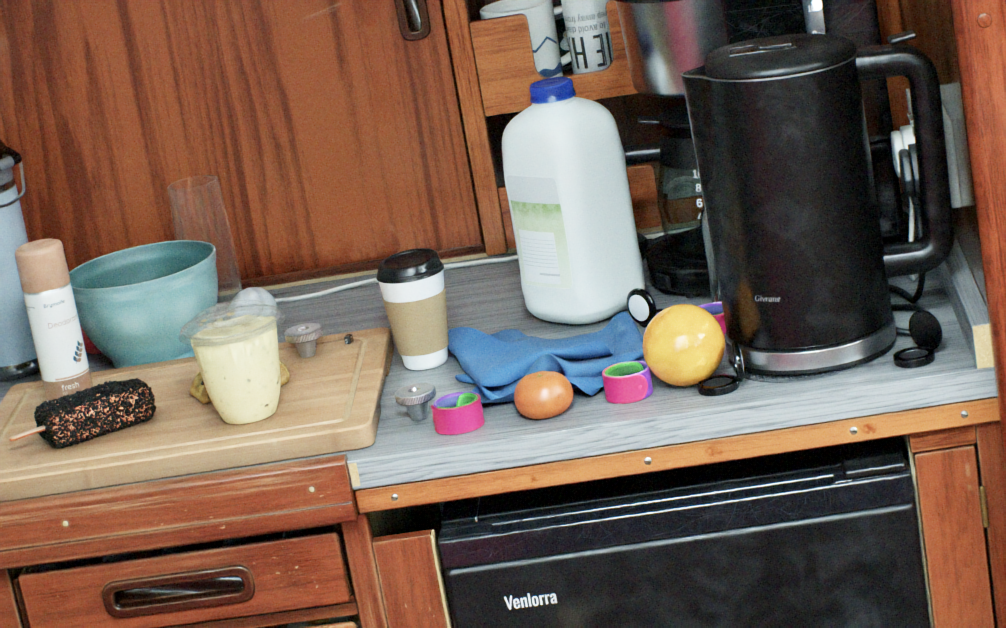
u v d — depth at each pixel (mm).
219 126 2897
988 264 2248
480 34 2845
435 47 2859
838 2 2530
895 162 2521
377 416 2430
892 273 2380
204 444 2394
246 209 2924
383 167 2902
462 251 2920
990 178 2222
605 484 2437
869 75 2332
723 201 2349
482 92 2864
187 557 2391
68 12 2868
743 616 2384
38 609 2415
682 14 2549
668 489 2401
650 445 2332
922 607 2373
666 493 2401
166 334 2670
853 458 2367
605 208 2586
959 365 2313
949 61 2339
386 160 2899
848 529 2354
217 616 2407
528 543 2373
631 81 2852
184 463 2383
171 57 2877
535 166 2569
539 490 2451
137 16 2865
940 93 2339
